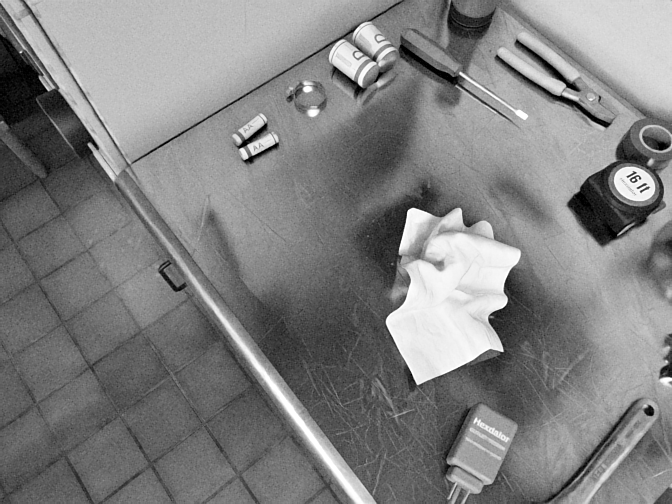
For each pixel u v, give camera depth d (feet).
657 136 2.148
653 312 1.868
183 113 2.170
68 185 5.485
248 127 2.124
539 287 1.904
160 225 2.002
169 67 1.947
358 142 2.153
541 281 1.913
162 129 2.160
